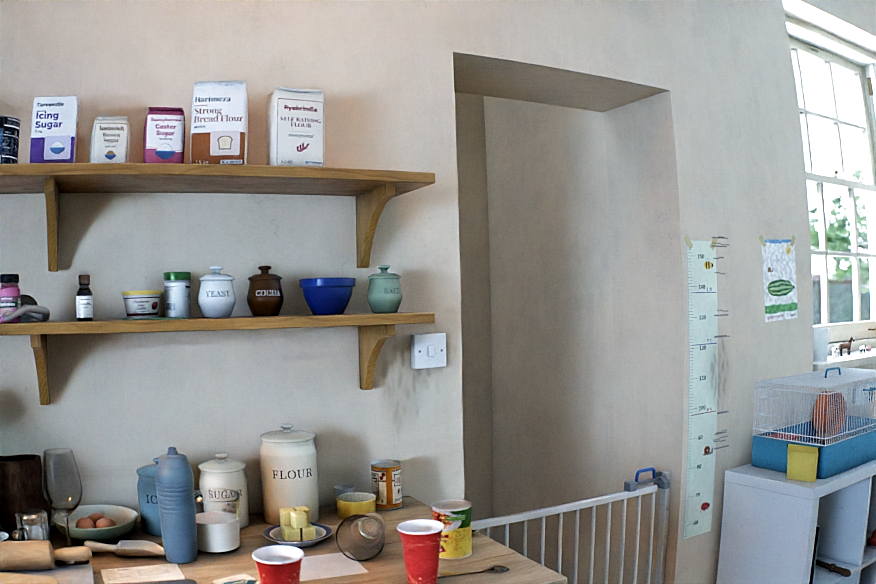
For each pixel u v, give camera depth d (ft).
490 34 6.434
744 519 7.184
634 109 7.903
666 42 7.359
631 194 8.036
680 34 7.461
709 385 7.481
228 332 5.449
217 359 5.409
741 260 7.734
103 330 4.400
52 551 3.763
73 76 4.960
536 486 9.874
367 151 5.930
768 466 7.308
